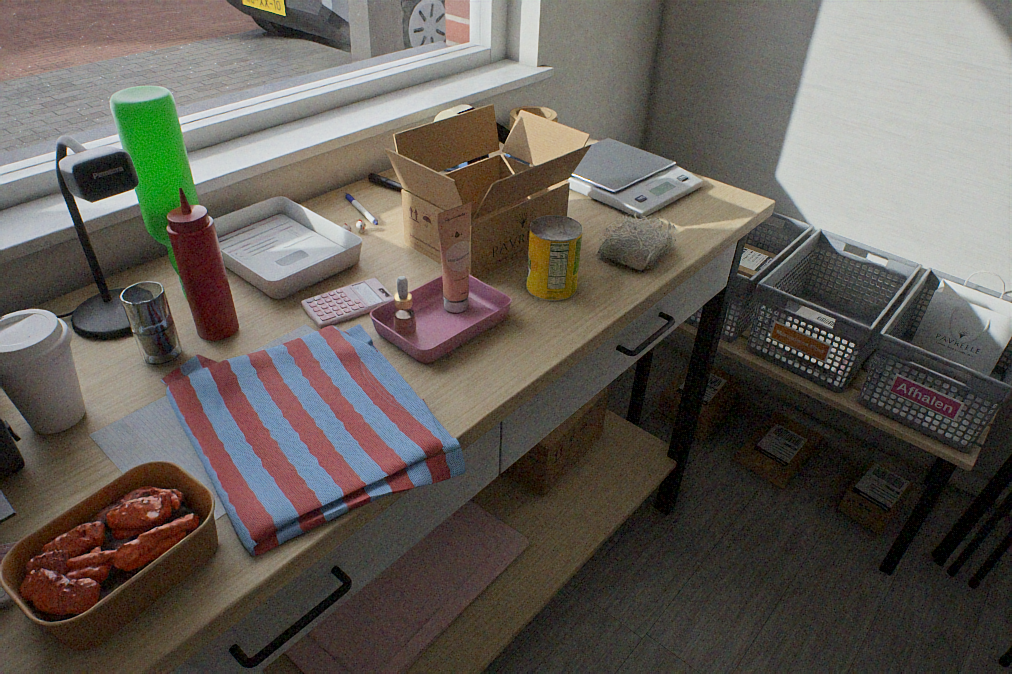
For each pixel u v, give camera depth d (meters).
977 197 1.629
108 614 0.583
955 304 1.604
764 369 1.702
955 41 1.525
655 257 1.129
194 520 0.640
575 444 1.669
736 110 1.931
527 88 1.644
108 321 0.937
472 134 1.169
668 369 2.347
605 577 1.701
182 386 0.834
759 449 2.021
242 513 0.690
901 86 1.635
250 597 0.646
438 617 1.376
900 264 1.754
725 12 1.833
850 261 1.902
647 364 1.970
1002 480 1.516
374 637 1.337
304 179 1.276
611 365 1.140
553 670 1.511
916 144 1.668
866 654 1.558
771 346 1.753
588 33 1.732
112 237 1.053
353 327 0.954
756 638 1.583
